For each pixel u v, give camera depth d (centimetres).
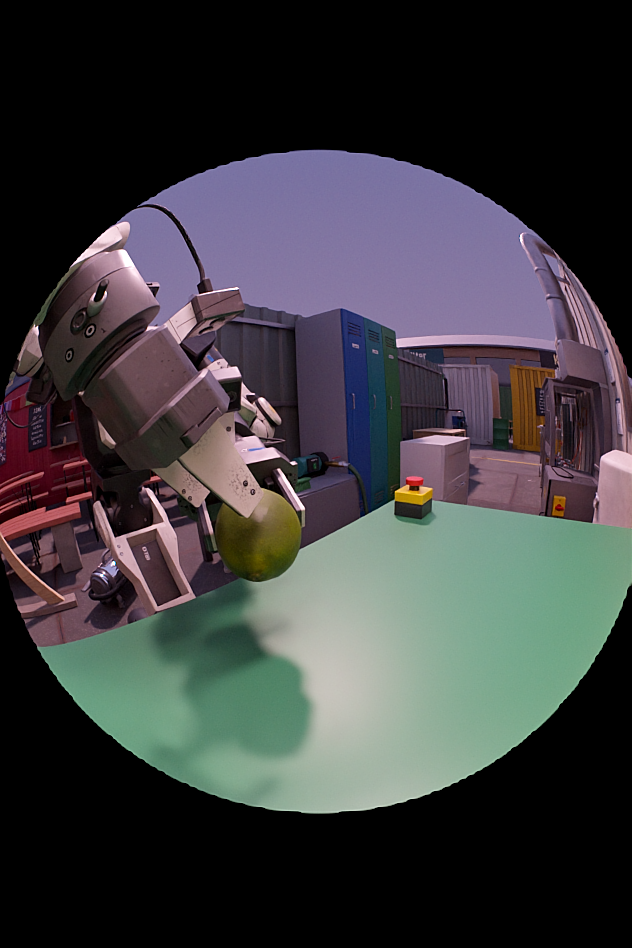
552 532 46.4
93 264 7.3
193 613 33.1
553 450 191.7
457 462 221.7
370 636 29.2
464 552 45.9
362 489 207.3
